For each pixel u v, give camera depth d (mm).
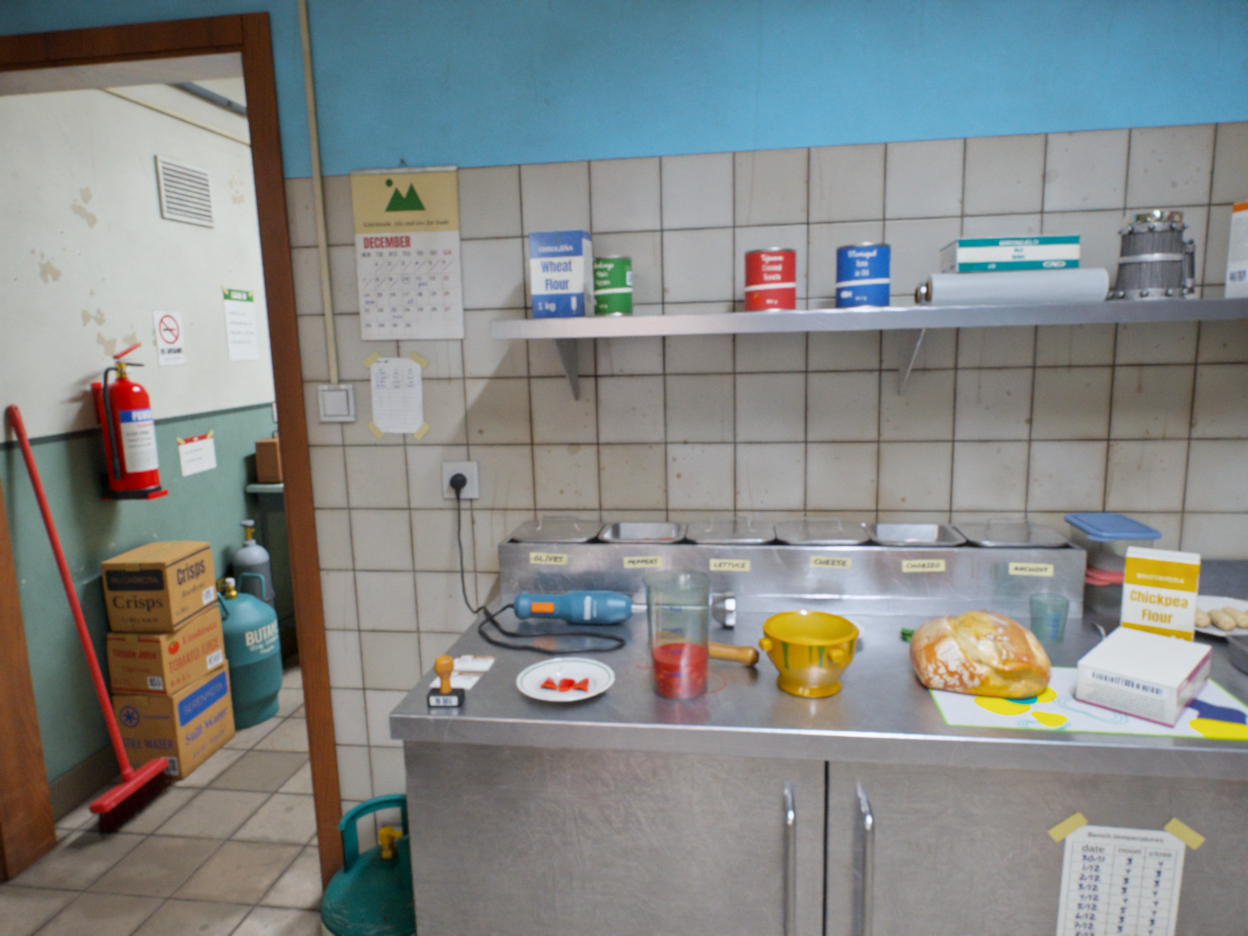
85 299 2629
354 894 1725
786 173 1637
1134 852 1086
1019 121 1562
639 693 1223
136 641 2638
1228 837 1065
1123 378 1611
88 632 2636
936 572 1499
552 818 1203
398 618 1924
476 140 1714
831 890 1158
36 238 2447
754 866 1169
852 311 1409
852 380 1686
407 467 1858
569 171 1698
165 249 2996
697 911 1194
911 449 1692
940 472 1691
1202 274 1560
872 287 1468
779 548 1534
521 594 1534
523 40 1668
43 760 2325
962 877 1127
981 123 1572
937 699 1173
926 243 1622
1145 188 1550
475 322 1780
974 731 1081
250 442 3510
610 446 1782
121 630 2665
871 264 1461
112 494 2650
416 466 1855
